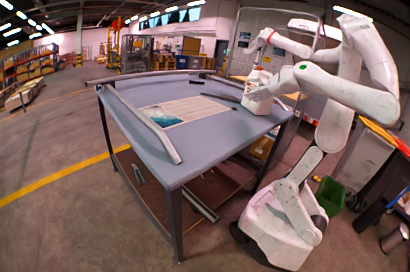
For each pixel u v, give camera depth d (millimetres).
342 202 1107
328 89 368
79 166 1291
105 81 750
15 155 959
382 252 795
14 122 1475
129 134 465
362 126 1180
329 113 526
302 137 2885
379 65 210
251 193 1486
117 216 1007
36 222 607
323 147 584
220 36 8041
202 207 909
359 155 1244
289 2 4729
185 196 979
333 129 530
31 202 704
